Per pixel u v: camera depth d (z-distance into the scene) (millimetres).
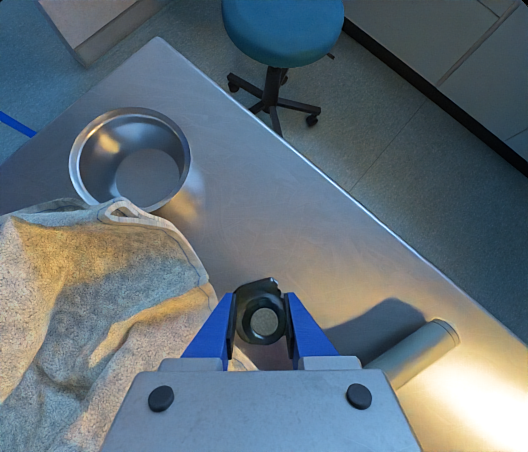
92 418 203
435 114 1332
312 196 290
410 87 1350
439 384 264
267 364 256
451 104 1290
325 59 1341
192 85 303
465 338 275
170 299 225
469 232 1230
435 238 1212
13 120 937
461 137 1320
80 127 284
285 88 1292
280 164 294
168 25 1308
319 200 290
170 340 232
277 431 58
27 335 210
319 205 289
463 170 1287
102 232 236
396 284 279
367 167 1249
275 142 298
